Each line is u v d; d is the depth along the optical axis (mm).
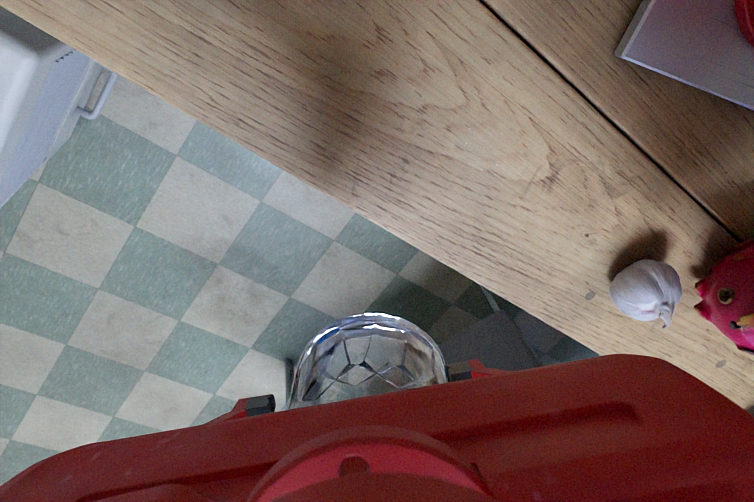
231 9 271
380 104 312
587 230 392
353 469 127
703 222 407
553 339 1785
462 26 295
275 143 314
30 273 1318
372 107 312
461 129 329
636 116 346
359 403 162
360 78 301
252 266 1419
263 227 1359
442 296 1594
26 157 792
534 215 376
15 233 1254
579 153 354
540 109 331
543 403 141
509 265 398
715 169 381
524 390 152
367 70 300
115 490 131
